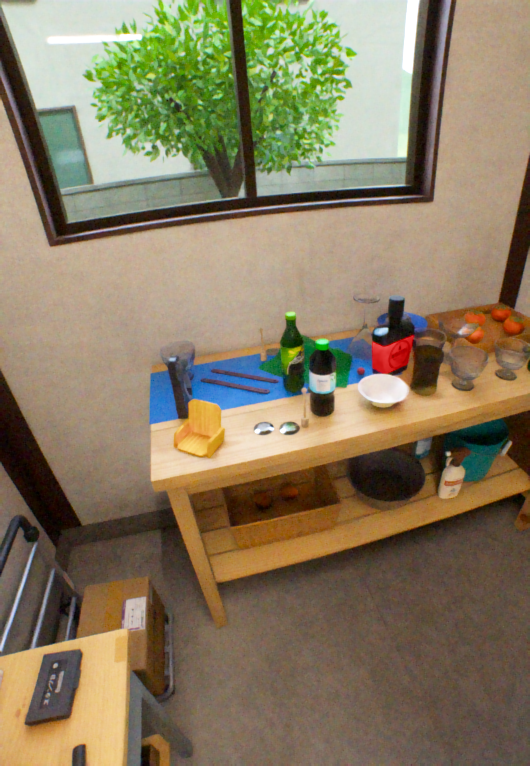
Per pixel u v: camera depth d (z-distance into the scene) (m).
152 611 1.194
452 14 0.946
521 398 1.021
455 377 1.108
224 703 1.122
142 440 1.446
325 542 1.341
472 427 1.599
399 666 1.174
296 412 1.022
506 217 1.320
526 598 1.312
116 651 0.632
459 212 1.268
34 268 1.042
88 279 1.099
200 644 1.281
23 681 0.595
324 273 1.275
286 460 0.912
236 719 1.083
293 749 1.013
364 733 1.032
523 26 1.005
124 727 0.539
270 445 0.922
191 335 1.277
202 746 1.031
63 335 1.166
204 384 1.165
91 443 1.398
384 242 1.265
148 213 1.094
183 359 1.056
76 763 0.493
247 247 1.169
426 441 1.583
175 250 1.121
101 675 0.600
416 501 1.474
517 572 1.400
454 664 1.161
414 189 1.243
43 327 1.136
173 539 1.666
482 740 0.996
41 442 1.342
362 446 1.007
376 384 1.045
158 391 1.150
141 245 1.089
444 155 1.151
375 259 1.291
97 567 1.557
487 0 0.953
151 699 0.771
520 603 1.300
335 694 1.123
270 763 0.991
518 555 1.459
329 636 1.278
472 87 1.059
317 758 0.993
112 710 0.557
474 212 1.281
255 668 1.205
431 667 1.161
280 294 1.278
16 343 1.138
